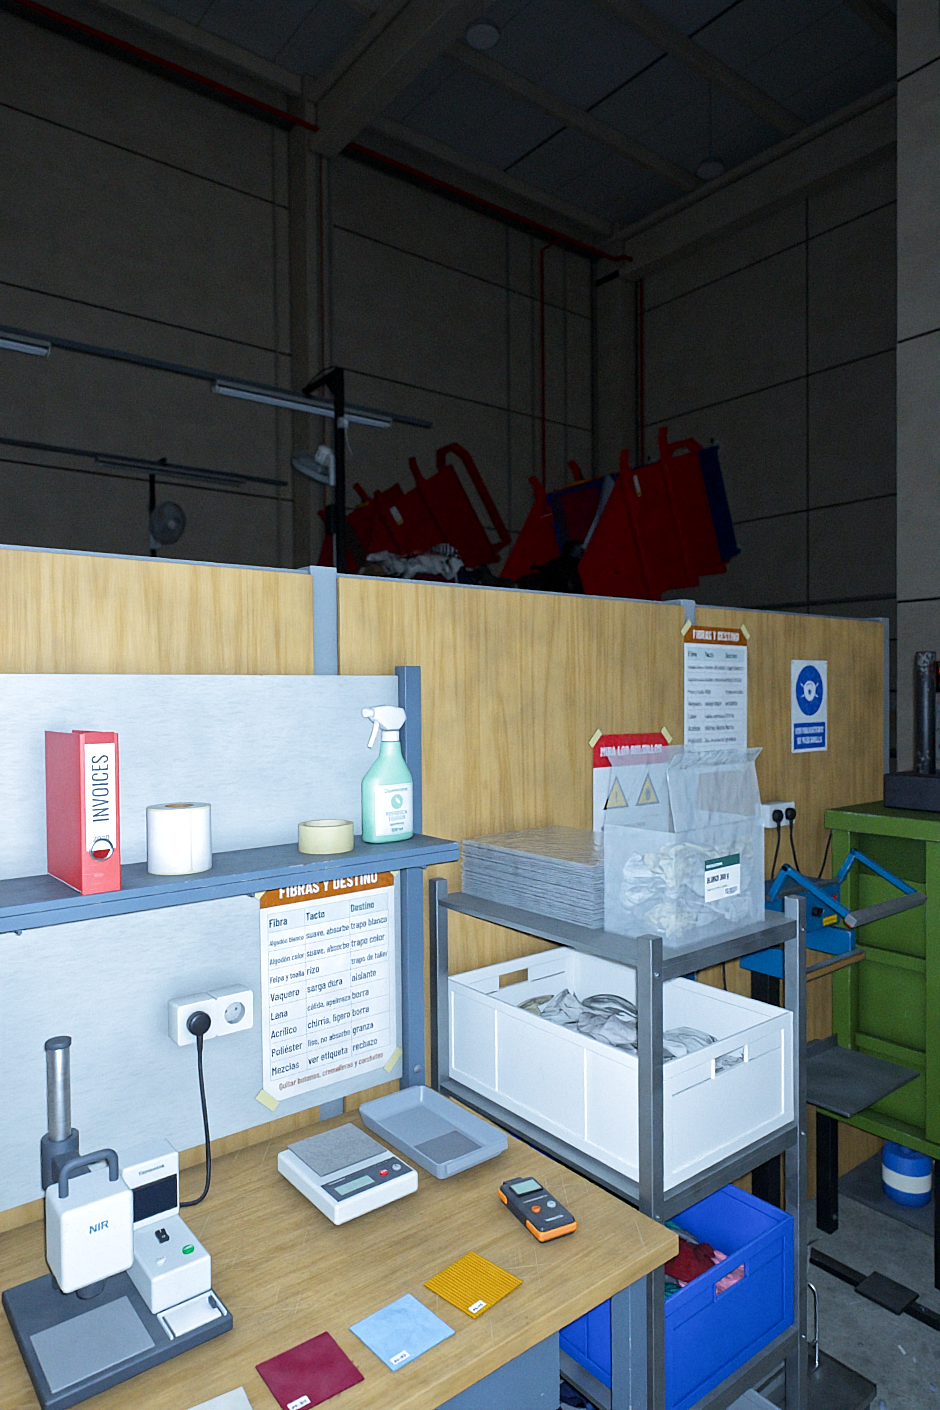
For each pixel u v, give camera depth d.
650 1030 1.429
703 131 13.013
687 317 14.794
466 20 9.480
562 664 2.169
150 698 1.509
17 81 9.995
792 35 11.116
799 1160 1.703
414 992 1.826
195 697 1.558
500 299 14.472
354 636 1.801
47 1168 1.199
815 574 13.069
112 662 1.504
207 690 1.572
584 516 9.703
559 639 2.162
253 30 10.947
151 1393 1.064
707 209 14.071
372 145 12.922
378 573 7.448
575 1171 2.106
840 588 12.767
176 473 9.168
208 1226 1.396
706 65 11.359
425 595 1.910
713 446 9.384
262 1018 1.642
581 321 15.644
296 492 12.100
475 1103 1.805
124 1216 1.096
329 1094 1.733
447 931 1.906
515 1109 1.743
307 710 1.696
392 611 1.858
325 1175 1.453
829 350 12.829
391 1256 1.318
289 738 1.673
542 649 2.127
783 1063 1.685
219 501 11.519
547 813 2.142
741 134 13.091
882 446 12.246
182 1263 1.190
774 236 13.492
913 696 6.750
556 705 2.158
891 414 12.139
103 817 1.272
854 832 2.759
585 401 15.725
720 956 1.543
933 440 6.598
